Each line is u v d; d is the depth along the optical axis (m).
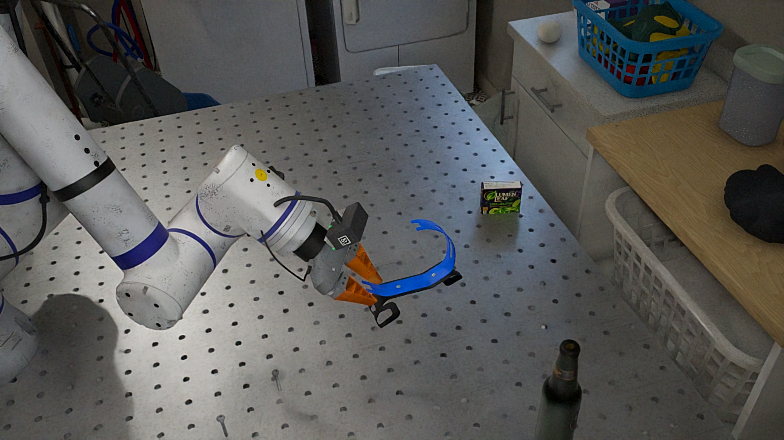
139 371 1.253
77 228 1.578
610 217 1.684
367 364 1.241
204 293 1.405
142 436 1.148
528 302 1.338
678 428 1.114
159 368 1.256
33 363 1.278
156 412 1.190
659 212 1.445
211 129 1.875
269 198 1.035
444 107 1.908
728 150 1.570
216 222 1.061
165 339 1.308
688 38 1.672
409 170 1.689
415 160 1.720
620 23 1.943
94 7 3.675
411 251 1.465
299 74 3.191
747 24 1.748
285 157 1.756
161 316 1.000
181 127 1.890
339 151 1.766
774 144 1.580
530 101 2.200
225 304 1.371
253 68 3.099
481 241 1.479
